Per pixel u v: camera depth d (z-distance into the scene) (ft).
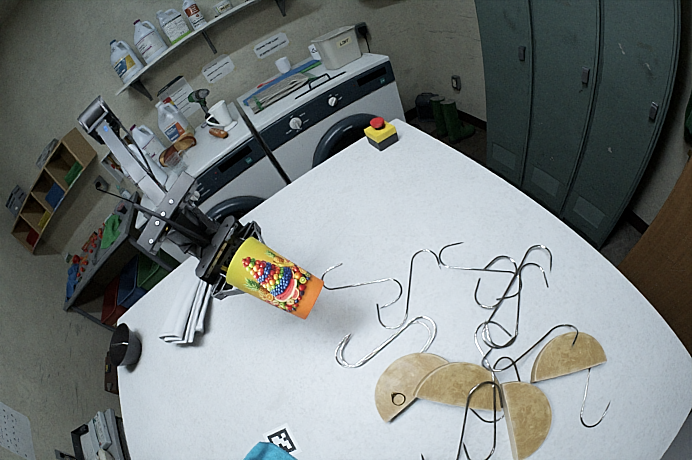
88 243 4.511
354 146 2.673
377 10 5.246
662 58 0.950
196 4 3.349
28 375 1.435
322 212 2.231
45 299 2.981
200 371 1.631
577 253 1.307
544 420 0.807
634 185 2.241
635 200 3.278
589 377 0.875
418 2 5.092
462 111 6.910
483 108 6.092
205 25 3.244
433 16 5.118
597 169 2.781
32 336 2.086
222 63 4.471
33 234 2.901
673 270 1.476
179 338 1.648
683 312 1.321
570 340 0.978
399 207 2.002
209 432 1.295
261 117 3.448
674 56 0.772
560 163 3.434
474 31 4.524
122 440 1.889
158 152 3.957
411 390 1.142
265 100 3.562
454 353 1.268
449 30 5.092
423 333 1.395
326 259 1.924
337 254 1.921
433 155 2.233
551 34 2.148
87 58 2.584
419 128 7.515
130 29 2.866
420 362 1.218
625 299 0.999
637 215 3.353
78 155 3.132
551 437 0.778
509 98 3.602
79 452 1.407
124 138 4.013
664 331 0.731
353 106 3.815
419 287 1.574
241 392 1.457
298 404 1.328
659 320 0.791
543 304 1.233
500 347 1.171
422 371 1.187
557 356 0.962
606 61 1.706
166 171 3.751
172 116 3.779
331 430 1.184
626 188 2.403
